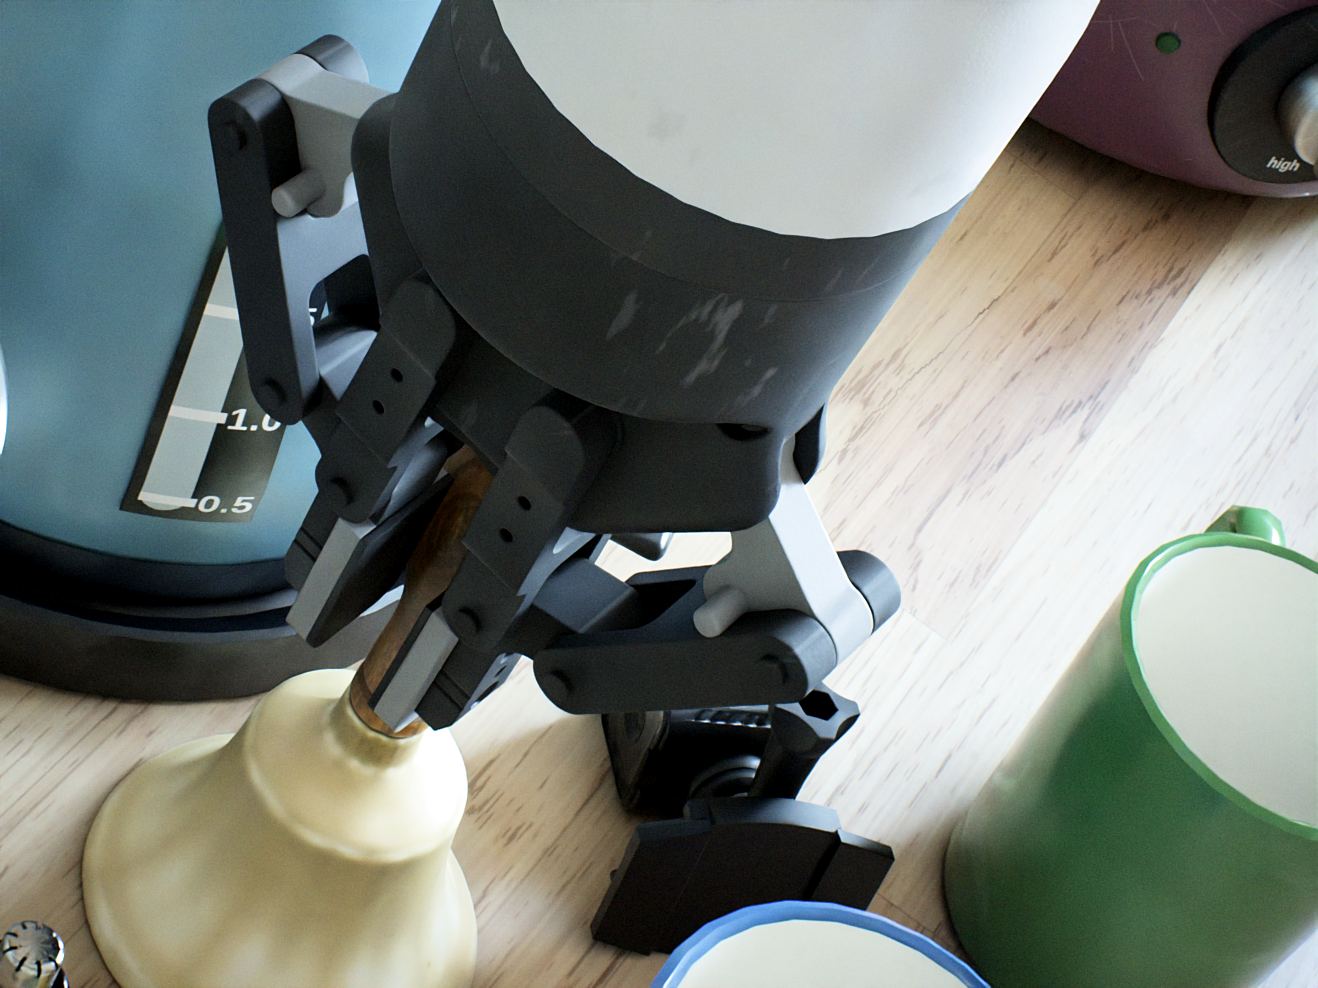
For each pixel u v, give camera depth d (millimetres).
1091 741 622
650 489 447
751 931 532
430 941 594
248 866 570
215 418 594
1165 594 656
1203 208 903
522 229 397
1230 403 842
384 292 466
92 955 586
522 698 674
